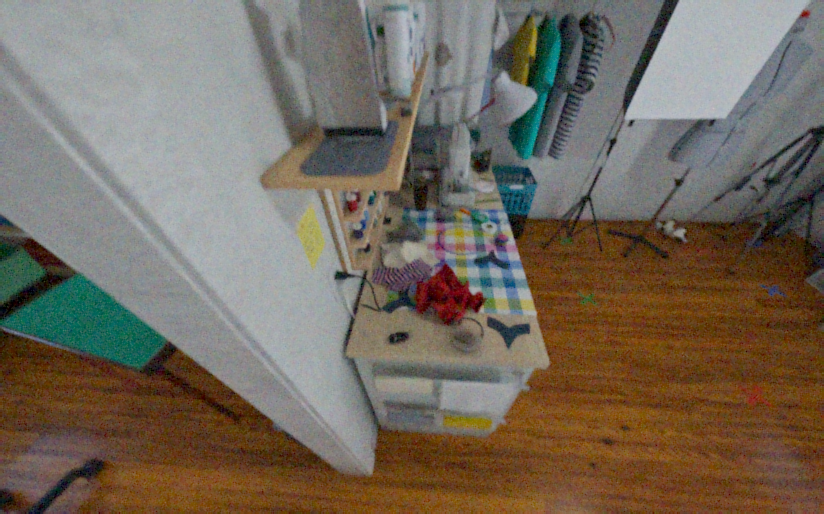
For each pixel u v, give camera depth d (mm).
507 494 1217
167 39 273
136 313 371
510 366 794
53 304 1171
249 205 401
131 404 1543
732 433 1362
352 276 736
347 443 867
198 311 347
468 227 1233
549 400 1497
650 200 2526
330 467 1306
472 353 796
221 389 1590
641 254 2320
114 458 1357
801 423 1385
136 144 232
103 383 1635
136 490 1263
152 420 1479
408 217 1310
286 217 501
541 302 1982
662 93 1321
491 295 949
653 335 1766
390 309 916
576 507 1180
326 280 698
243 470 1307
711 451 1311
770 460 1280
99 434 1437
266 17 426
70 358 1760
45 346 1830
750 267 2176
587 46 1443
